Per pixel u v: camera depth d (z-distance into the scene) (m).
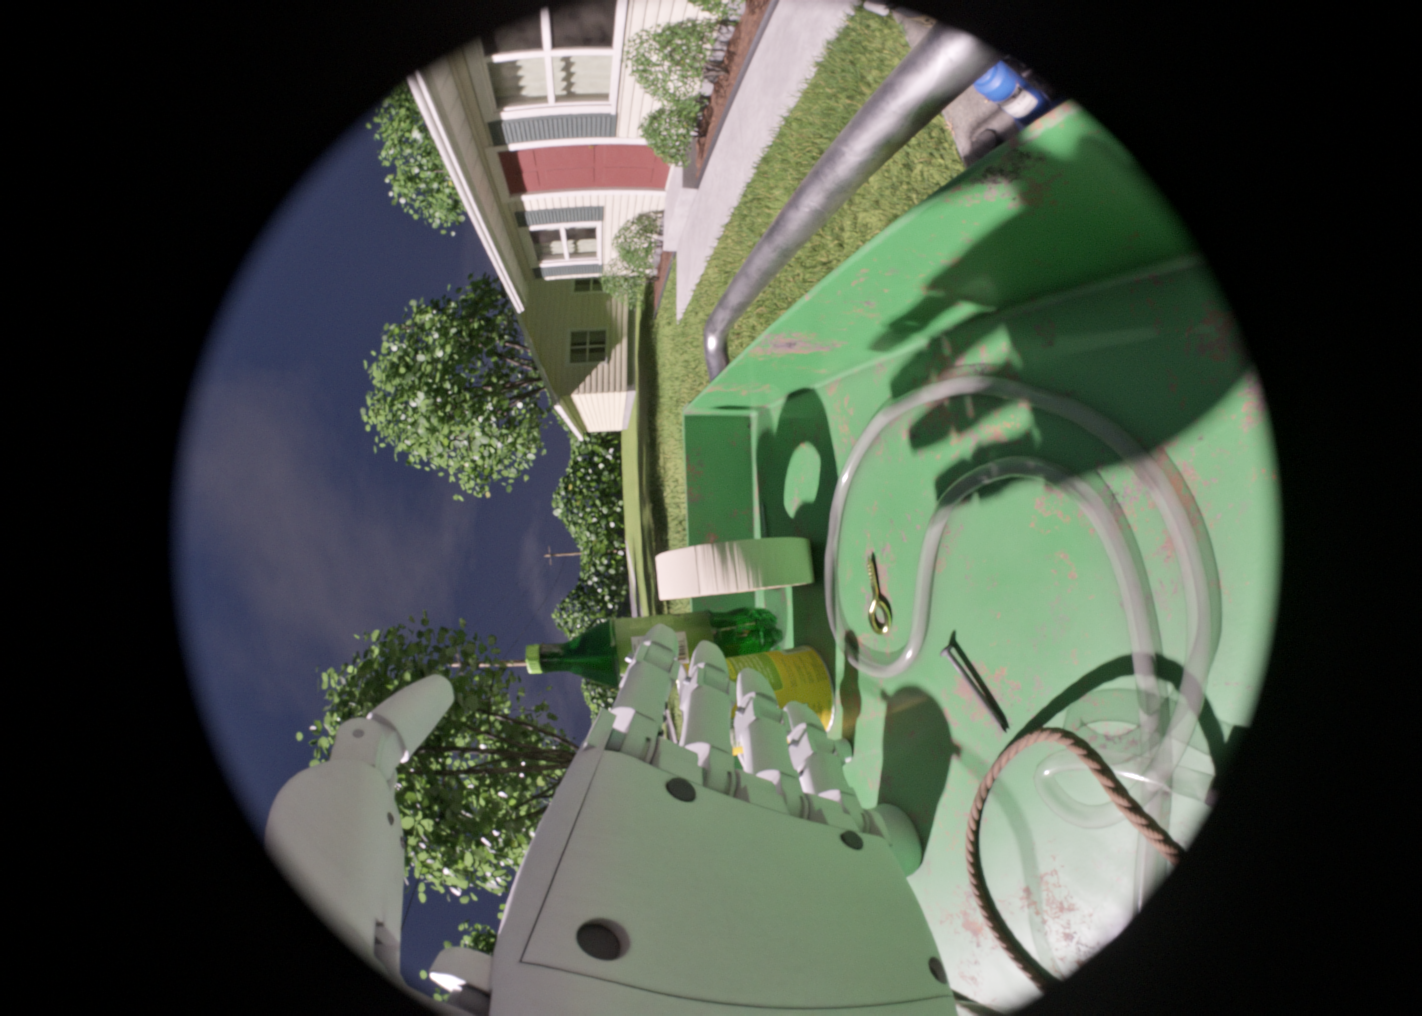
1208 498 0.051
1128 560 0.079
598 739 0.070
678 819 0.055
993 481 0.136
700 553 0.249
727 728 0.103
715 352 0.329
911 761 0.184
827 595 0.280
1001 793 0.120
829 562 0.275
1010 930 0.088
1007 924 0.091
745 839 0.056
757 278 0.212
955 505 0.158
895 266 0.098
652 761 0.075
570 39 2.509
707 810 0.061
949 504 0.162
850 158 0.100
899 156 0.670
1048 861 0.086
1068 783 0.090
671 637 0.143
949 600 0.164
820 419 0.271
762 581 0.244
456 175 2.246
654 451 7.149
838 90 0.769
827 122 0.922
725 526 0.410
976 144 0.453
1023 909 0.087
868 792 0.223
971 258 0.083
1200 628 0.053
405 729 0.065
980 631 0.145
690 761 0.078
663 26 1.308
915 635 0.188
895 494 0.200
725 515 0.409
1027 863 0.095
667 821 0.053
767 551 0.248
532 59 1.486
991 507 0.138
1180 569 0.061
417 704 0.073
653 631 0.142
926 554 0.179
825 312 0.141
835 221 1.095
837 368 0.226
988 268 0.086
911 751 0.185
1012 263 0.079
